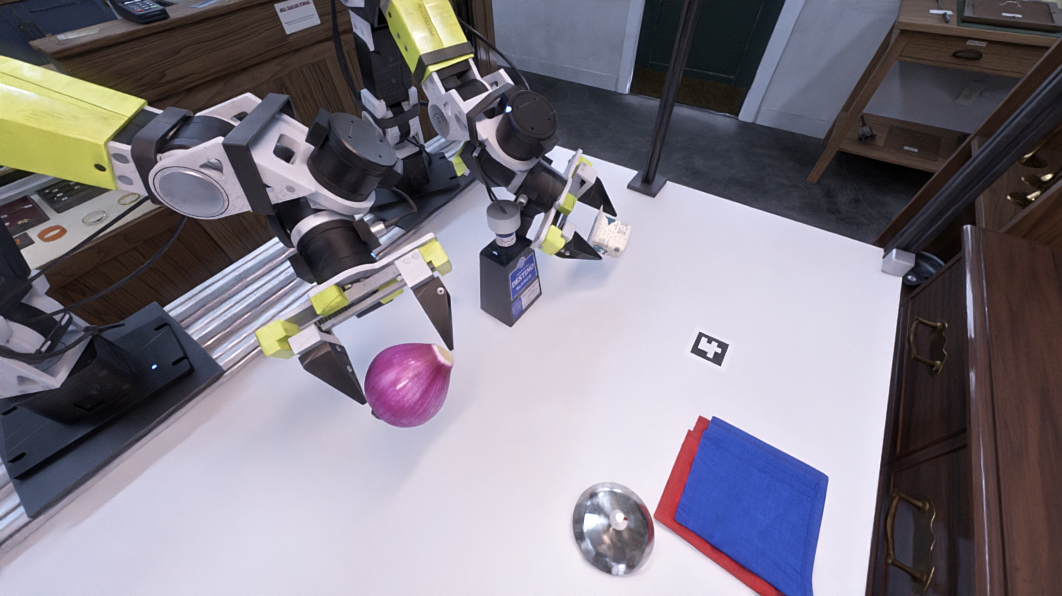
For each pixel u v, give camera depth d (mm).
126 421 445
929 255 1141
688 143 2562
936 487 491
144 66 1135
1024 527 382
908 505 520
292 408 485
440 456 440
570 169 495
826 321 536
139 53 1115
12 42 2309
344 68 552
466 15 764
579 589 357
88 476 411
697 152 2487
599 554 358
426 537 389
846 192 2157
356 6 445
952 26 1551
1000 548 375
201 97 1291
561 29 3061
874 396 464
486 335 544
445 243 673
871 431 437
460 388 493
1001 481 409
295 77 1506
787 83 2457
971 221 1071
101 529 406
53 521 413
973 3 1636
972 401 477
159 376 471
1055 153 893
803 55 2324
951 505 458
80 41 1016
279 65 1438
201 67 1241
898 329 763
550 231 444
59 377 402
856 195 2136
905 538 498
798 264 607
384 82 547
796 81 2424
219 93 1326
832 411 454
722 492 396
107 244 1253
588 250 488
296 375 516
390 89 562
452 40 435
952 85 2056
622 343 527
